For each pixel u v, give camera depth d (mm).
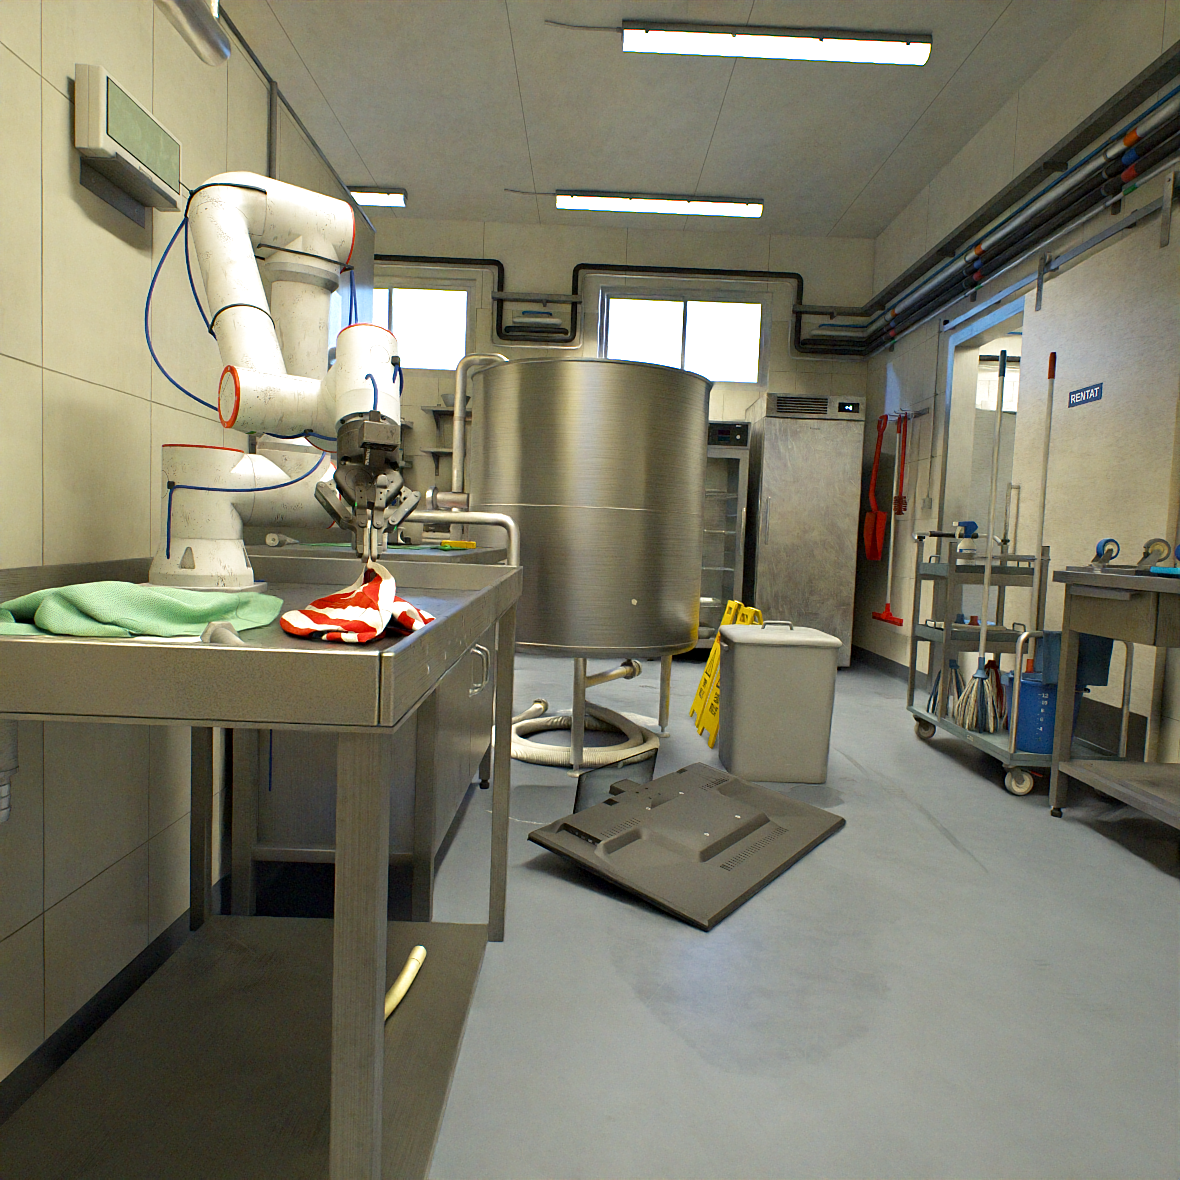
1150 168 3304
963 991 1696
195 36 892
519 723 3685
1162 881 2321
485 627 1006
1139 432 3227
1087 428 3567
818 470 5886
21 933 1169
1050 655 3016
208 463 1229
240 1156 982
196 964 1404
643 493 3056
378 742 546
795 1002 1630
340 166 5649
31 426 1148
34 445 1155
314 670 532
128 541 1401
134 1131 1015
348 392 1008
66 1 1186
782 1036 1516
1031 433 4021
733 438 5970
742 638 3079
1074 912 2095
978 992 1695
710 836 2318
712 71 4330
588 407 2988
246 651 530
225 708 533
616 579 3044
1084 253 3731
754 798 2719
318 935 1520
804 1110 1319
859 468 5888
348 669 532
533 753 3237
